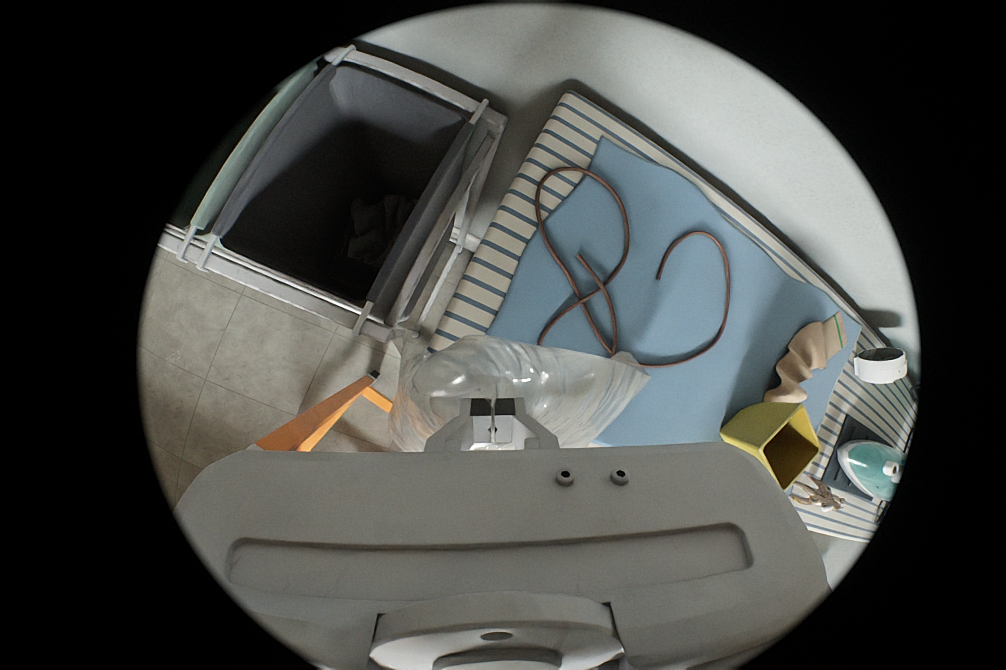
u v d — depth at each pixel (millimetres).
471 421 149
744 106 297
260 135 355
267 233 457
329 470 104
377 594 74
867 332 528
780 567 79
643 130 397
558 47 318
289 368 1064
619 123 367
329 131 464
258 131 345
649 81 321
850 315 508
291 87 344
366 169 663
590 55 315
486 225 940
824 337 464
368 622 65
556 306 366
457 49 364
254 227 419
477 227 983
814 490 463
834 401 513
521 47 334
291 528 84
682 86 309
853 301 527
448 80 429
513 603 61
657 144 411
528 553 87
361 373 1128
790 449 409
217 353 996
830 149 285
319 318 1076
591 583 80
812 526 535
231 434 1027
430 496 99
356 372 1123
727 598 73
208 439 1006
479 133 535
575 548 89
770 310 450
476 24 313
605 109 387
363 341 1121
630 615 70
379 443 1164
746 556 86
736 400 447
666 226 394
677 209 396
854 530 593
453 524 91
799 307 467
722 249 414
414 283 448
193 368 976
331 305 396
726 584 76
